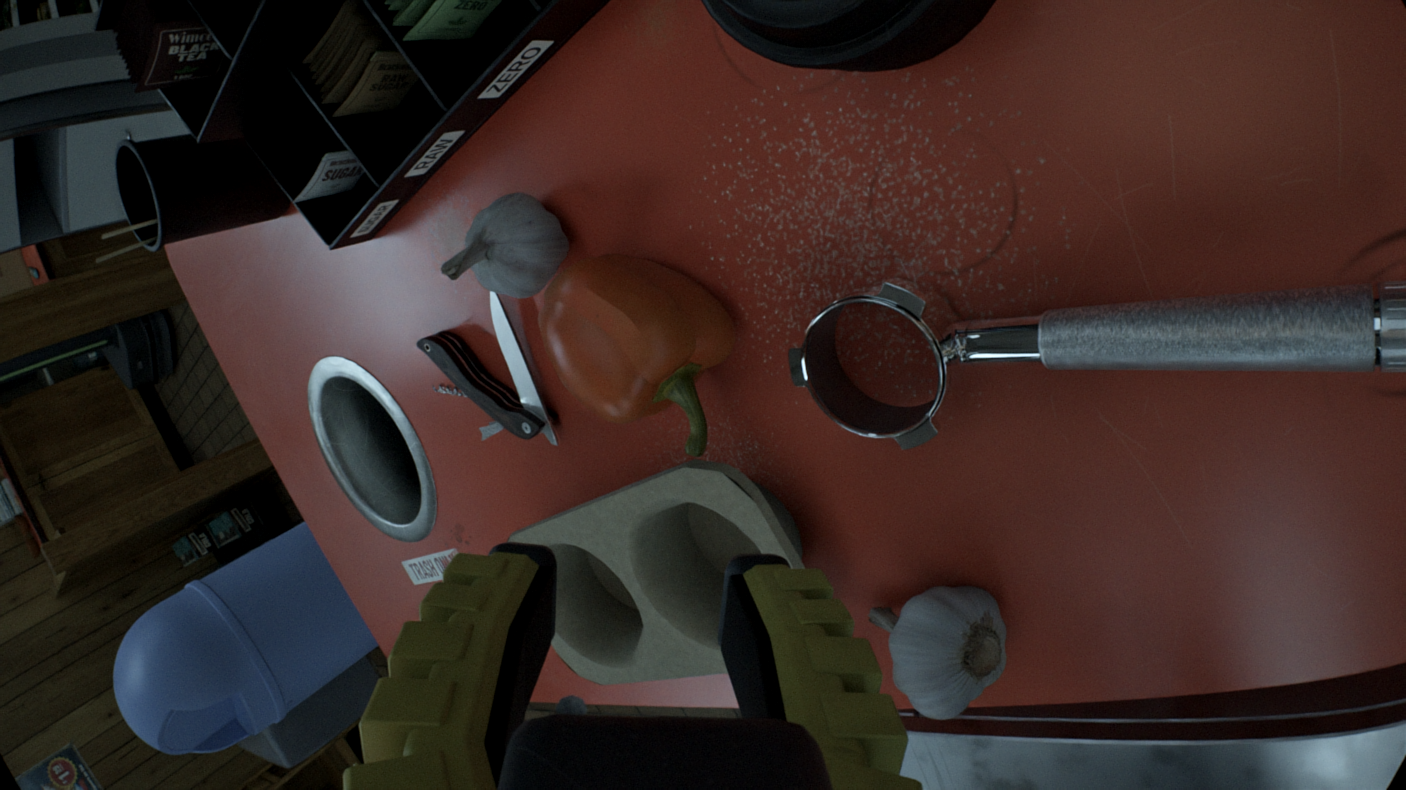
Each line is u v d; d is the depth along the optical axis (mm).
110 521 2020
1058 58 228
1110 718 362
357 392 646
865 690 108
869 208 284
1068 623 304
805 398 335
